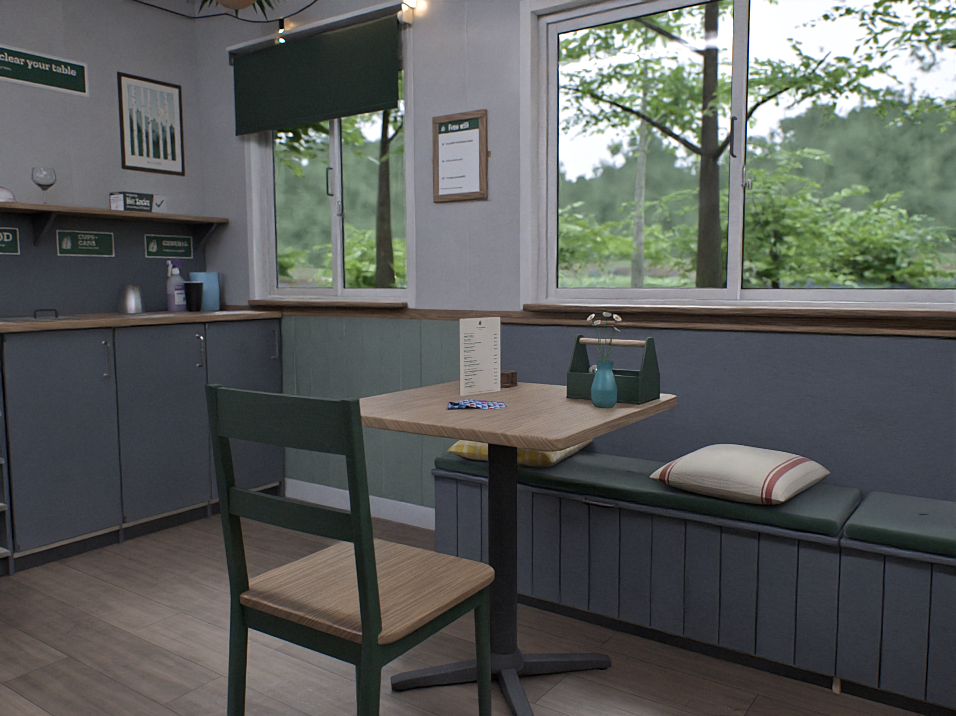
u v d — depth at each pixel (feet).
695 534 7.077
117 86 11.964
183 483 11.056
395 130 64.976
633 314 8.892
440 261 10.451
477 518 8.501
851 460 7.469
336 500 11.972
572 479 7.747
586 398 6.651
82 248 11.550
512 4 9.487
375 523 11.205
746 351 8.050
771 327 7.858
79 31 11.450
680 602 7.215
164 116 12.614
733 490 6.777
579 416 5.843
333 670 6.977
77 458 9.790
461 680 6.696
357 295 11.785
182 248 12.913
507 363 9.742
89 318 10.232
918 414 7.150
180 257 12.891
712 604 7.039
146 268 12.406
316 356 11.972
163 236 12.619
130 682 6.788
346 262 67.998
